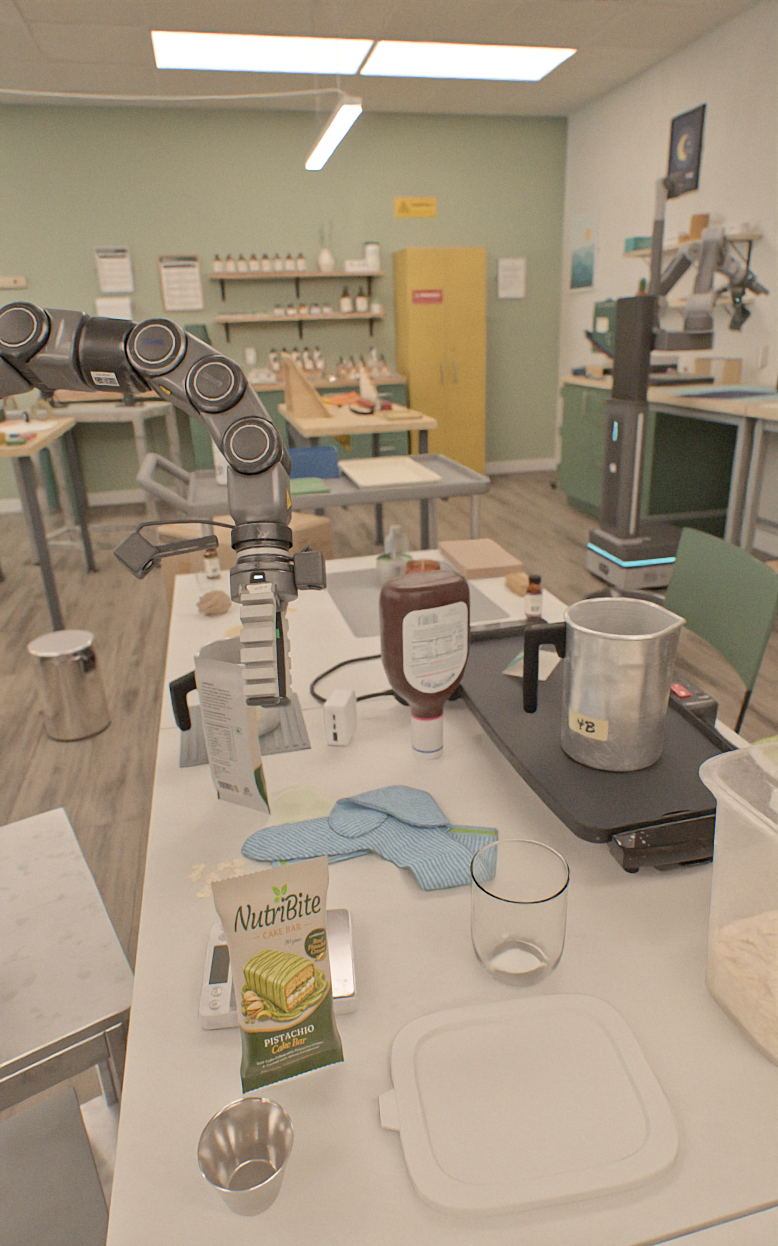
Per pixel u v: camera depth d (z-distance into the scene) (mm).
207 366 565
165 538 3102
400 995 631
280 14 3843
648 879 751
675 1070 558
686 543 1762
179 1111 542
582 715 833
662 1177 489
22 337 575
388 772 950
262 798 859
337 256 5907
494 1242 458
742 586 1559
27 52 4225
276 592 544
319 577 559
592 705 820
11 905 854
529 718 959
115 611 3747
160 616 3659
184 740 1030
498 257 6185
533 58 4574
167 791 927
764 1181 484
